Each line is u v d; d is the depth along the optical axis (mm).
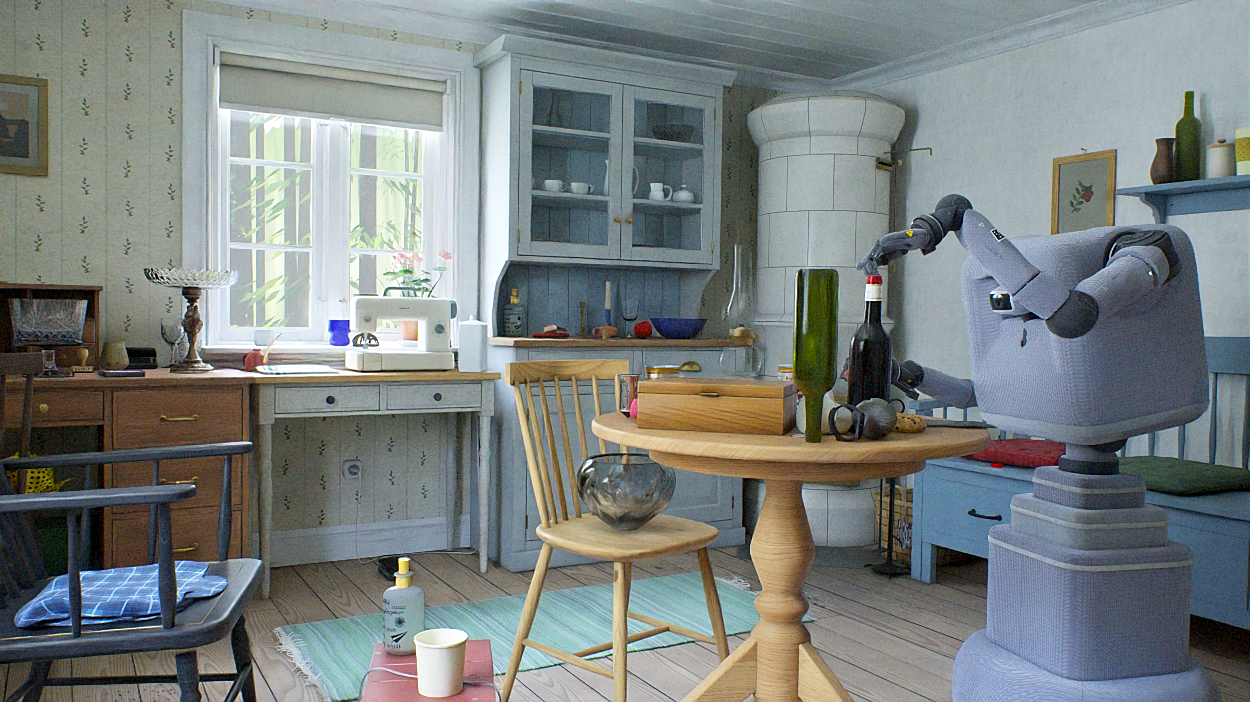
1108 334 2087
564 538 2276
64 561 3153
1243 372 3177
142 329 3479
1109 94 3644
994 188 4094
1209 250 3327
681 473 4044
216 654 2765
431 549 4009
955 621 3175
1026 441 3606
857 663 2774
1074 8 3689
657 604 3295
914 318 4480
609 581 3590
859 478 1802
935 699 2519
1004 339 2344
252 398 3463
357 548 3862
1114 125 3627
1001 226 4064
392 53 3861
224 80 3634
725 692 2031
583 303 4193
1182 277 2132
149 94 3464
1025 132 3962
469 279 4047
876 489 4296
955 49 4207
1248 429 3176
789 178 4244
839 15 3832
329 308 3879
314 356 3737
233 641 2082
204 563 1971
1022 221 3975
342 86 3842
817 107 4126
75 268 3372
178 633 1639
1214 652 2916
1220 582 2703
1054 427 2182
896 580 3669
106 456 2050
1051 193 3858
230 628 1705
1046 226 3878
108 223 3416
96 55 3380
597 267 4272
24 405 2562
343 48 3769
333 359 3789
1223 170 3176
